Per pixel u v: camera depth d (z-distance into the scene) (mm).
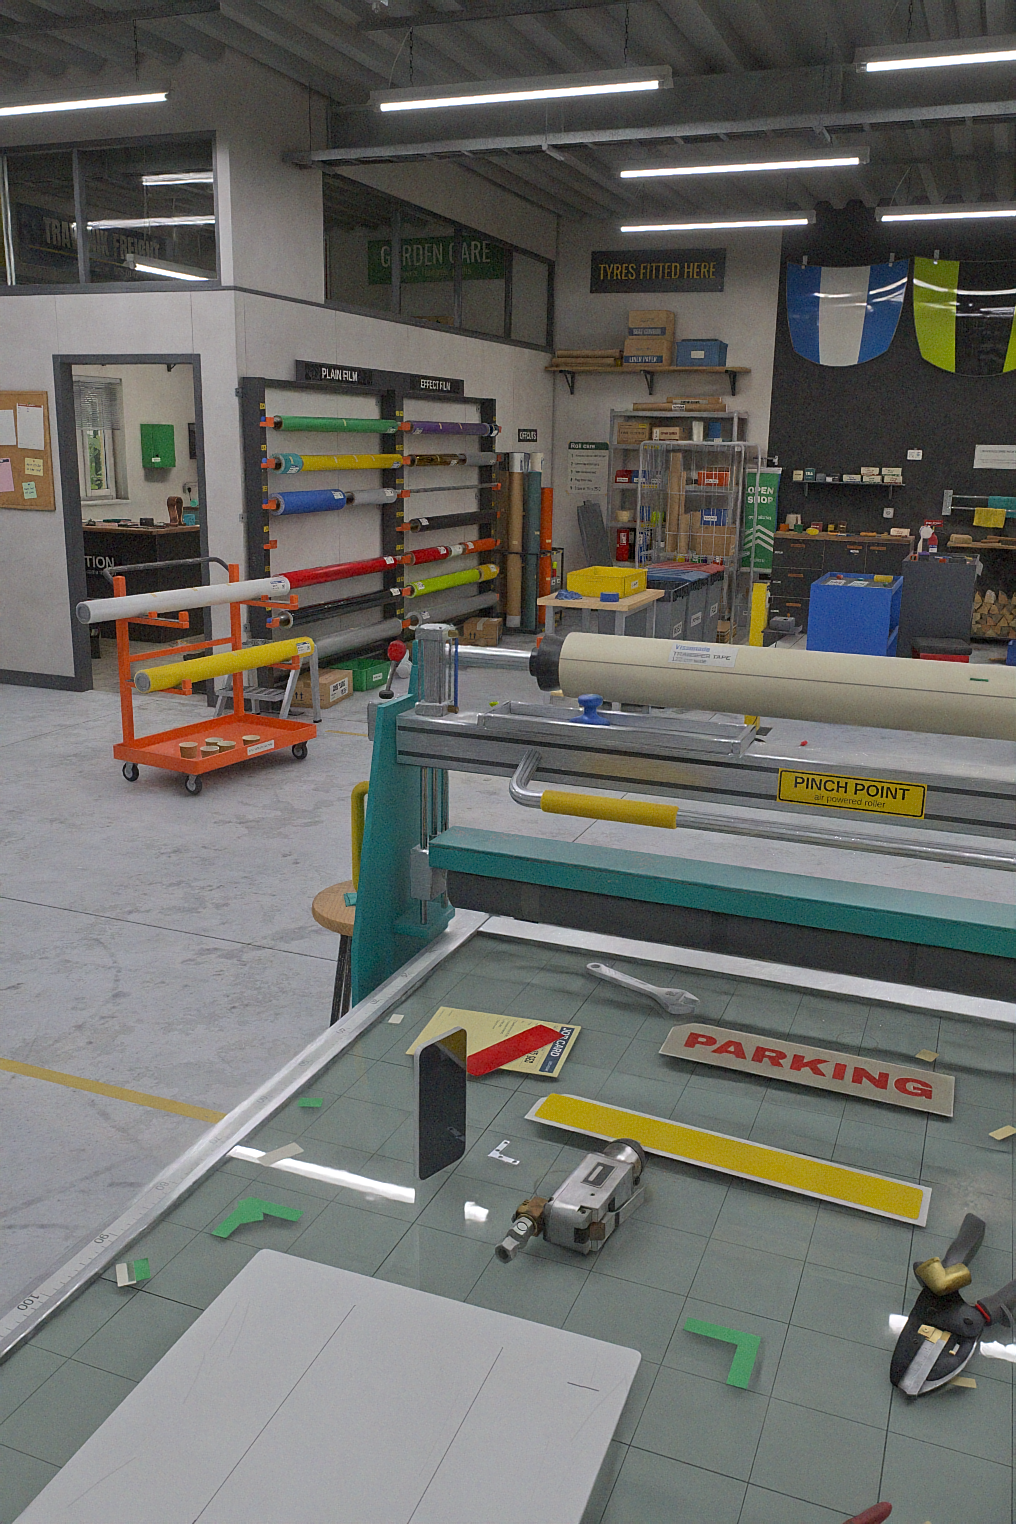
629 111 7254
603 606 7004
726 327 11459
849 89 6807
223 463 7415
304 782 6198
